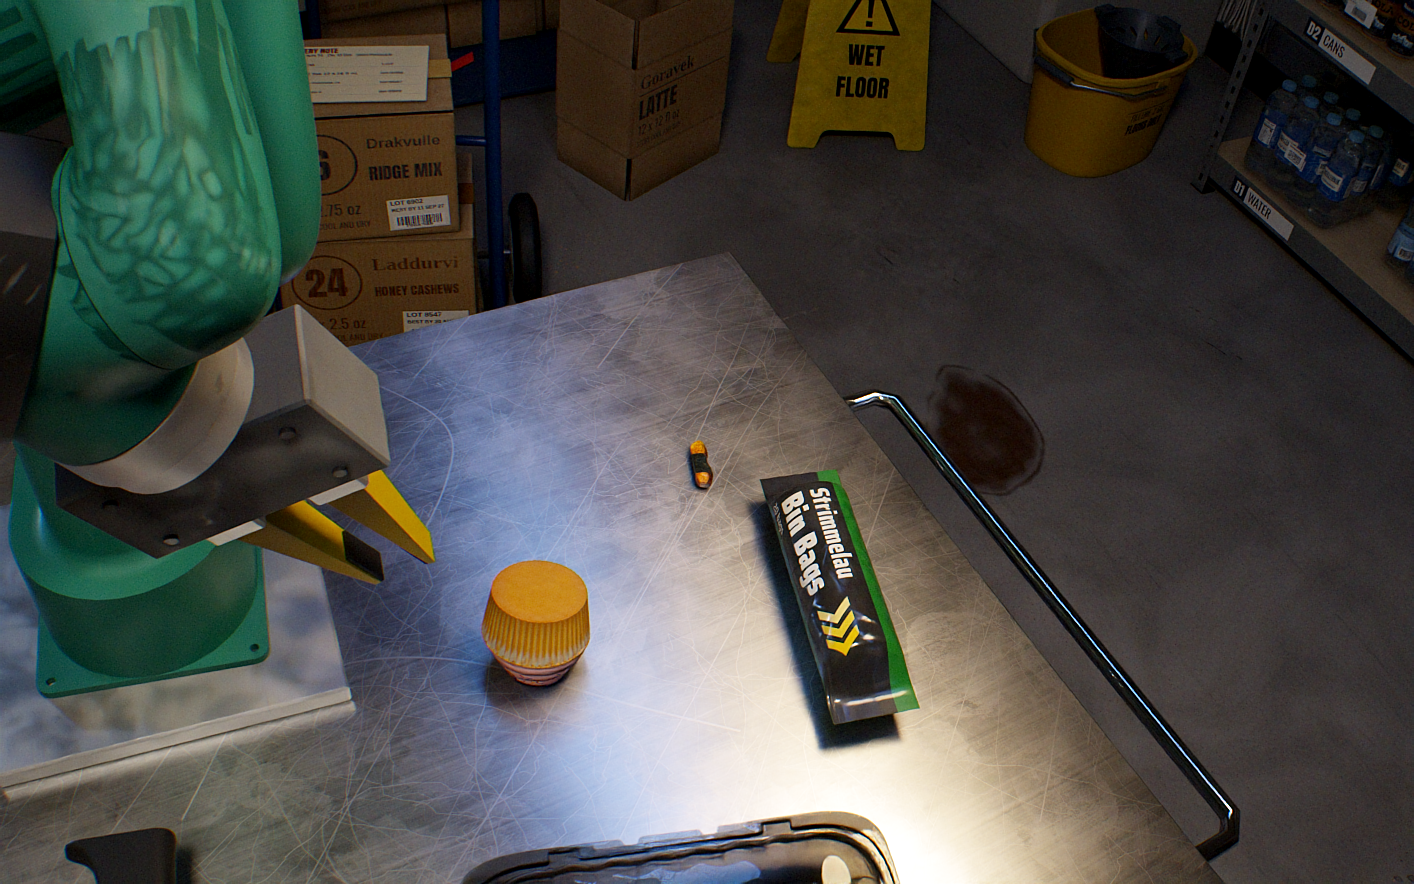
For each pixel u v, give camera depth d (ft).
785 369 3.234
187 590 2.140
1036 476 7.385
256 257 1.226
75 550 2.051
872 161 9.221
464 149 8.337
